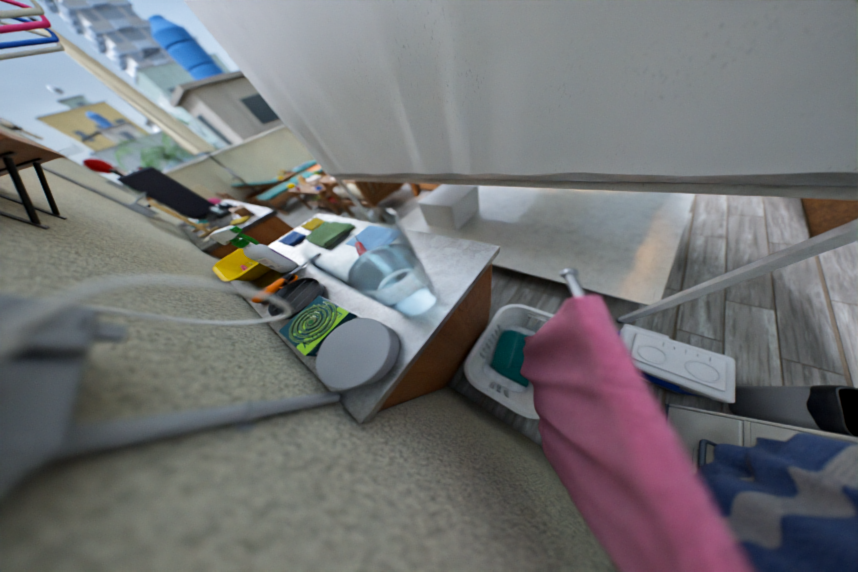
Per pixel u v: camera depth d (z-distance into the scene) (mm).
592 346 177
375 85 518
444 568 156
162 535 101
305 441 203
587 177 454
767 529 184
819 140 263
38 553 81
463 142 520
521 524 254
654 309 729
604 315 184
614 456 148
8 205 365
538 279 1202
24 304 128
